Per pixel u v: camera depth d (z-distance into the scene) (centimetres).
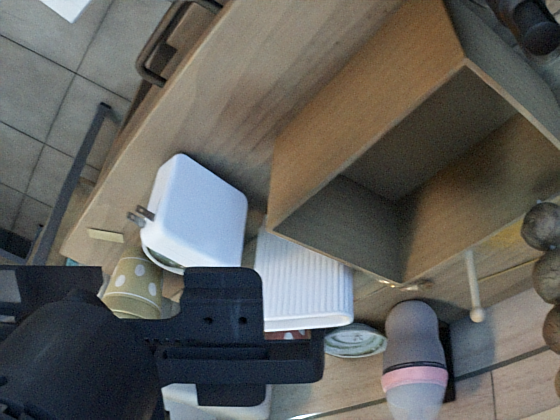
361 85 26.9
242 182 40.4
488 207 30.4
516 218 27.9
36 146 164.6
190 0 35.7
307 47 29.2
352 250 34.2
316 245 32.4
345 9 26.7
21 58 131.6
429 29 22.5
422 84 21.4
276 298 37.0
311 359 15.7
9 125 156.1
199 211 36.1
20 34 124.1
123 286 46.3
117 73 136.3
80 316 14.1
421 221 36.2
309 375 15.9
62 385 10.8
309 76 31.1
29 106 148.3
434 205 35.5
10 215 204.3
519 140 29.8
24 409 9.5
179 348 16.7
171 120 35.2
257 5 27.0
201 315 16.1
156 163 39.2
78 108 148.5
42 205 195.4
